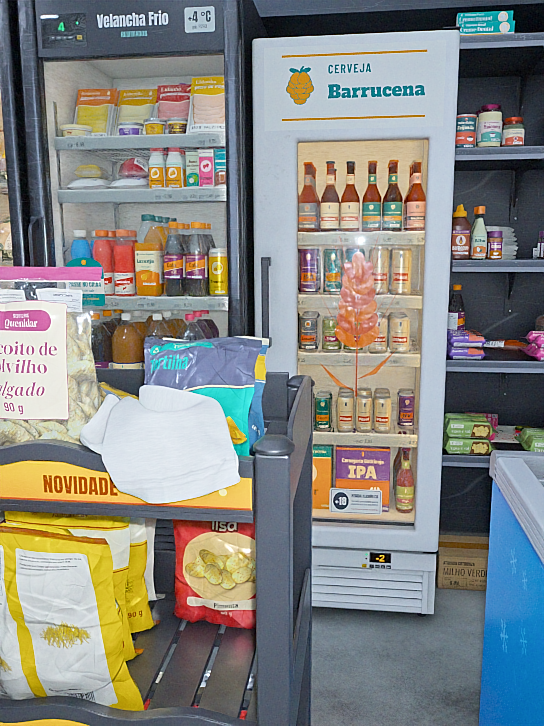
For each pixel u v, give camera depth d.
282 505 0.631
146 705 0.940
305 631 0.891
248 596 0.915
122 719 0.689
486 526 2.770
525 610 0.971
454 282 2.613
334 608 2.306
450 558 2.409
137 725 0.687
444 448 2.386
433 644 2.095
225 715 0.687
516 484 1.040
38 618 0.664
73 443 0.654
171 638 0.907
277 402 0.953
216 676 0.826
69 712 0.695
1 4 1.895
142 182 2.062
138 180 2.065
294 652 0.753
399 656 2.035
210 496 0.635
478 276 2.597
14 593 0.653
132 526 0.896
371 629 2.179
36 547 0.636
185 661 0.856
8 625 0.681
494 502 1.198
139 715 0.693
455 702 1.829
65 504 0.653
